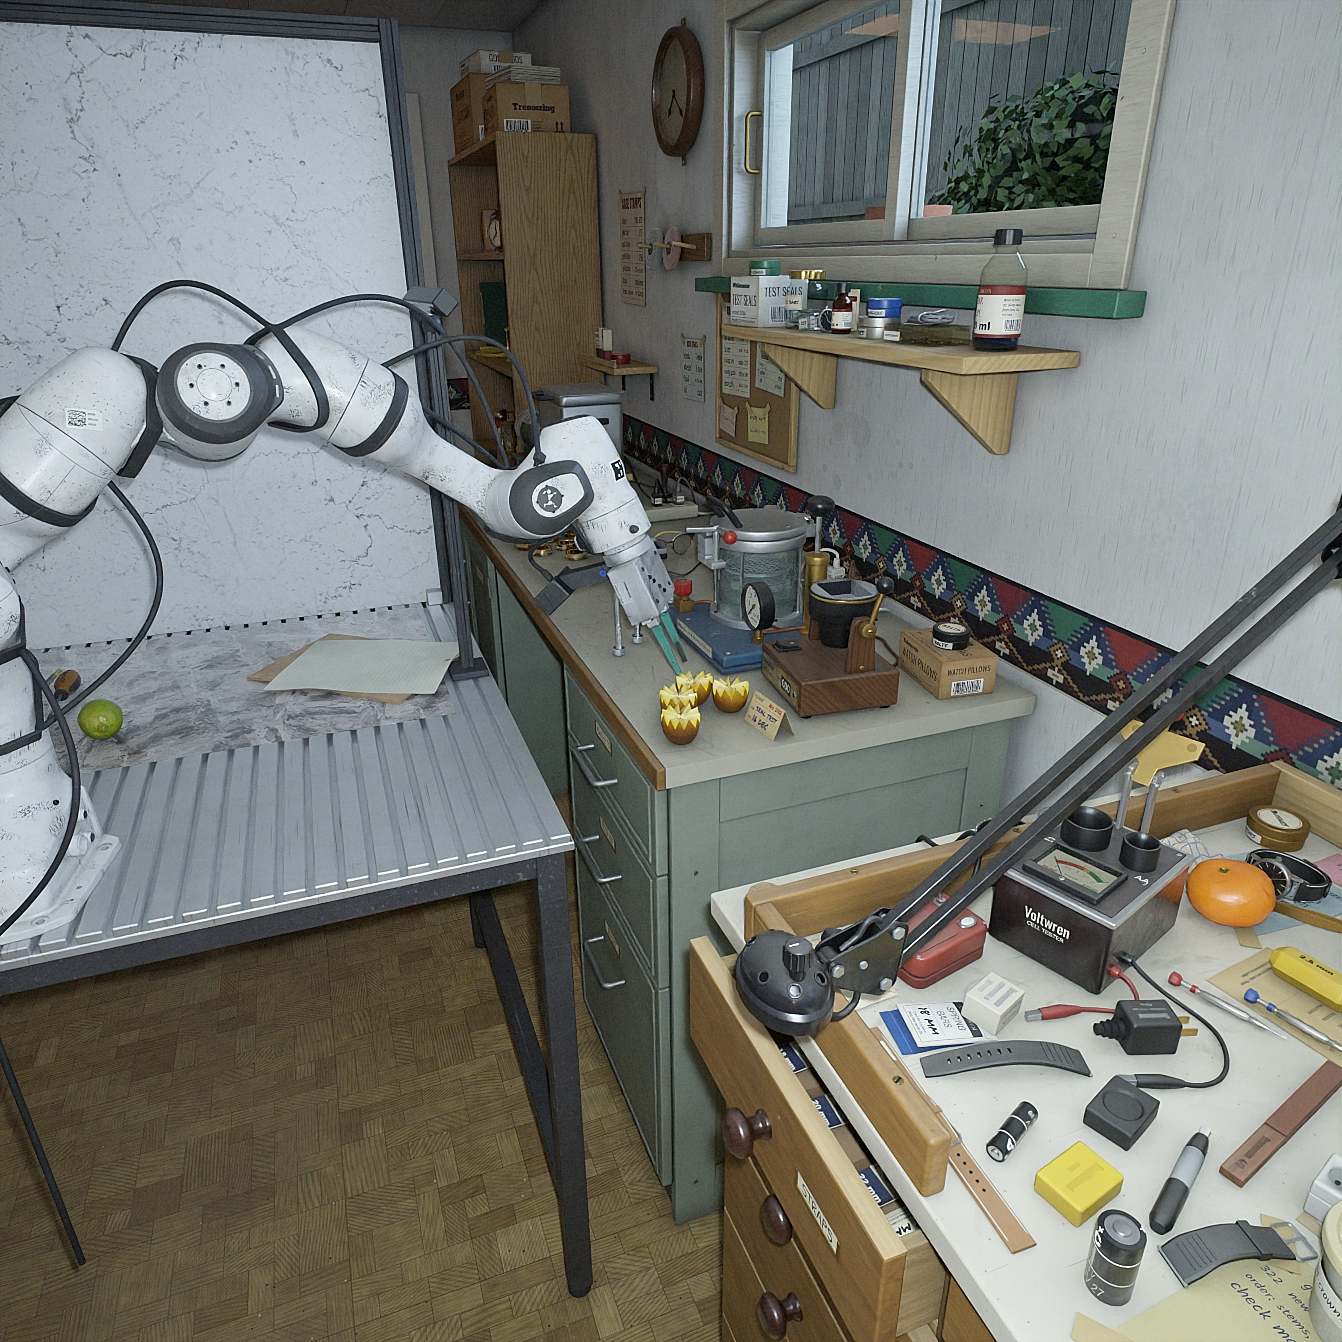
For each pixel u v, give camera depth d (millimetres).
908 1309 656
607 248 2901
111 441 984
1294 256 947
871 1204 636
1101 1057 719
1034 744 1420
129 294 1547
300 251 1607
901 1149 628
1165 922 829
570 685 1617
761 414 2072
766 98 1991
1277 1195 612
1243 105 973
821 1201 682
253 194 1554
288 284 1619
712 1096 1488
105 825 1168
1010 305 1199
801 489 1978
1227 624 652
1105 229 1143
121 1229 1580
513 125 2830
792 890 829
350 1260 1526
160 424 1018
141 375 1002
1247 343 1008
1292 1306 547
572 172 2839
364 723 1405
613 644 1596
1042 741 1402
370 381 1089
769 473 2105
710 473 2417
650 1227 1572
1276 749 1048
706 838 1291
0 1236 1571
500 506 1225
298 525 1770
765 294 1681
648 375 2733
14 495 935
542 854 1126
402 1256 1531
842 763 1328
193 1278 1502
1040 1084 696
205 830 1146
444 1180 1657
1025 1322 541
